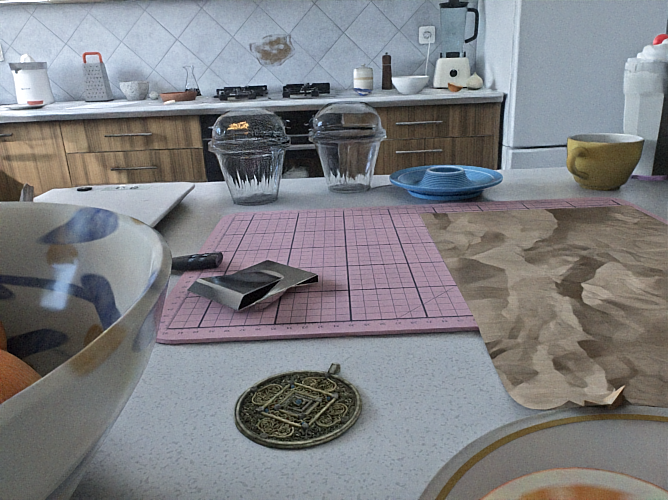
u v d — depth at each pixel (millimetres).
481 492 201
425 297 389
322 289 409
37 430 121
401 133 2398
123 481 233
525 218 557
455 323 350
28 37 2776
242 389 295
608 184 659
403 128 2391
